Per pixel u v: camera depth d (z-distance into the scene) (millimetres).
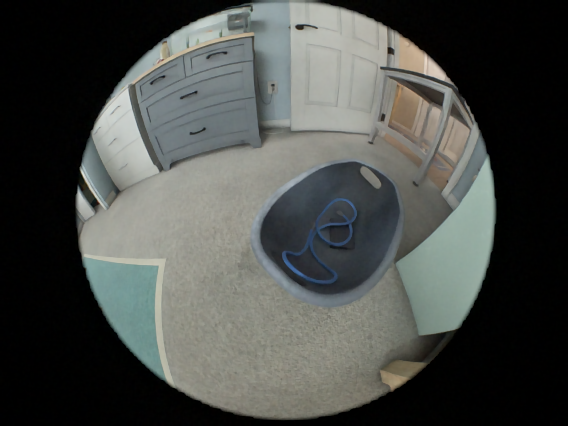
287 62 717
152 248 397
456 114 336
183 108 530
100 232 392
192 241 434
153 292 281
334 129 1116
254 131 781
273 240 293
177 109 517
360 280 203
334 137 1039
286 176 663
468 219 108
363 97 868
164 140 628
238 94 580
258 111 996
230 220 497
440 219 468
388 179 353
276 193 324
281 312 302
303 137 1007
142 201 588
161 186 669
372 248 305
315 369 186
